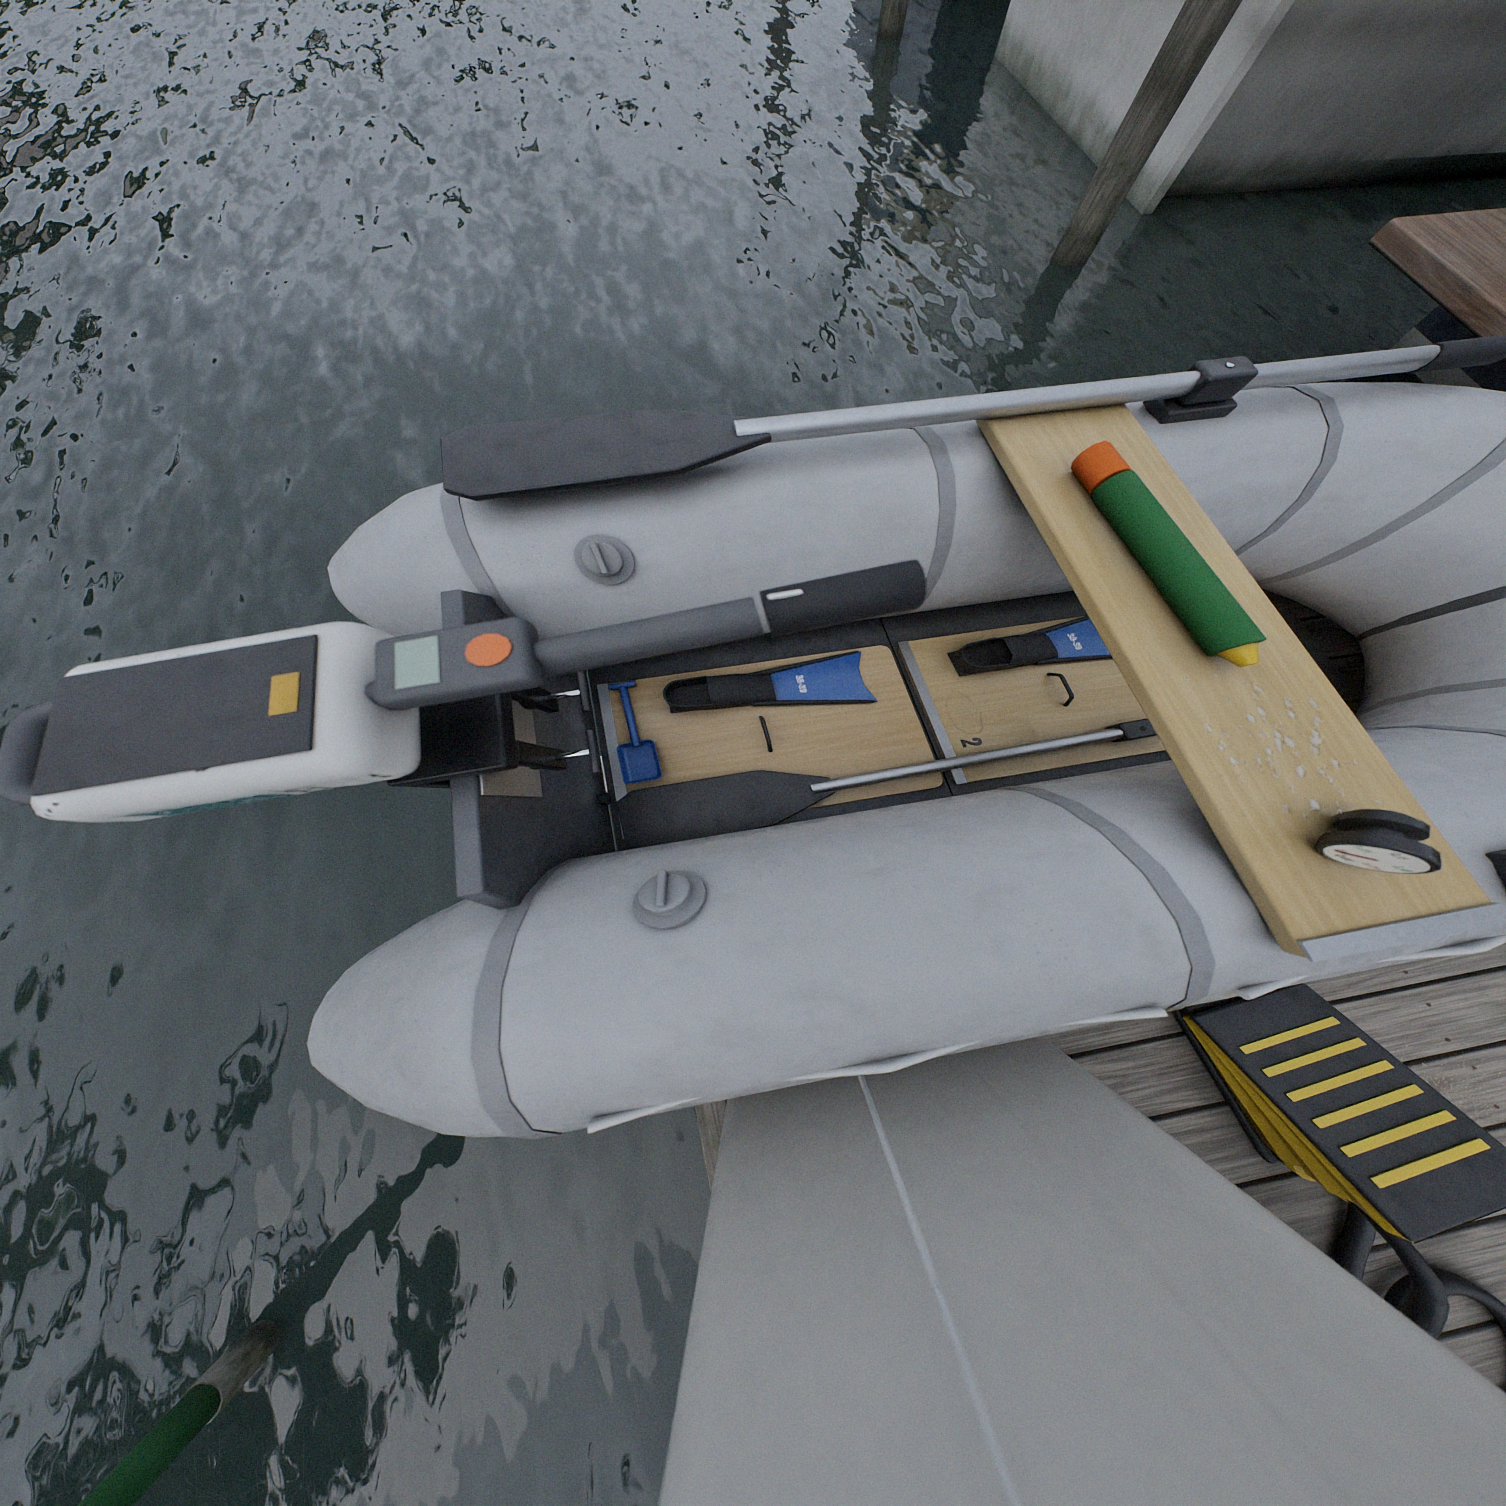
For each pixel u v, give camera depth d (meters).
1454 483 0.534
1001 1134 0.402
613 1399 0.798
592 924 0.364
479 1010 0.321
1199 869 0.360
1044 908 0.348
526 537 0.469
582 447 0.439
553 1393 0.800
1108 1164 0.356
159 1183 0.888
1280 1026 0.558
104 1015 0.978
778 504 0.484
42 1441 0.775
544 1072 0.310
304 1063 0.954
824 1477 0.215
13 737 0.294
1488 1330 0.515
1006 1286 0.282
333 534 1.394
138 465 1.475
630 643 0.261
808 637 0.787
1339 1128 0.484
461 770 0.359
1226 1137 0.570
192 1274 0.845
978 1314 0.270
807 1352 0.265
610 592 0.516
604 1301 0.839
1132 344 1.719
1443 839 0.345
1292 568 0.678
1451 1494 0.183
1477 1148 0.460
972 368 1.667
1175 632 0.401
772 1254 0.327
